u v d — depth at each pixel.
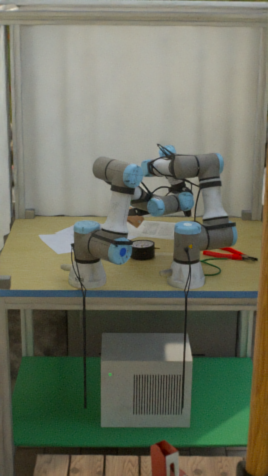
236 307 2.752
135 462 2.007
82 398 3.289
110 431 3.057
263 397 1.174
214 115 3.385
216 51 3.301
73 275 2.760
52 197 3.484
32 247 3.114
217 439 3.011
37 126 3.386
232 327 3.807
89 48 3.291
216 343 3.833
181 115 3.387
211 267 2.930
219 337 3.824
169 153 3.023
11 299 2.734
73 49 3.289
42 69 3.313
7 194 3.227
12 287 2.730
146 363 3.001
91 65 3.311
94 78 3.324
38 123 3.381
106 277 2.827
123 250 2.622
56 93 3.355
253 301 2.746
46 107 3.363
